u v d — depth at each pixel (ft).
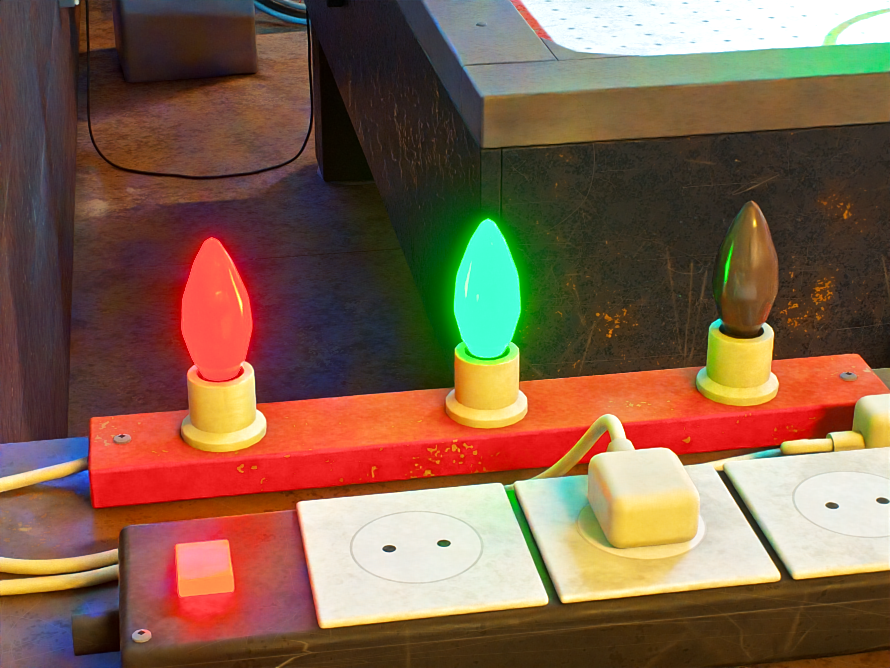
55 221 9.201
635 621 2.120
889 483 2.330
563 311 5.595
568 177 5.399
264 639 2.048
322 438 2.578
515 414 2.614
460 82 5.555
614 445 2.301
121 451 2.546
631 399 2.685
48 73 9.677
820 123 5.469
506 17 5.996
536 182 5.388
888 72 5.439
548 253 5.498
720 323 2.697
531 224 5.445
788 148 5.487
